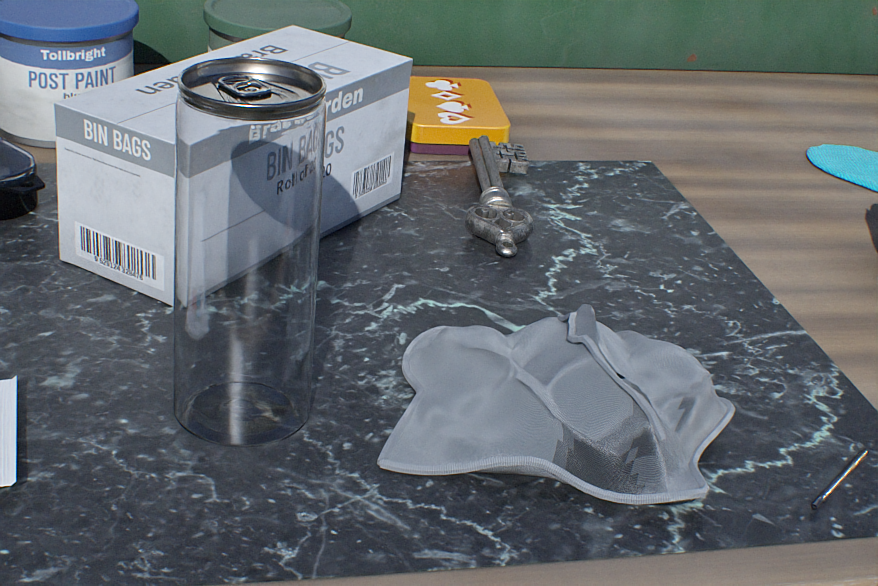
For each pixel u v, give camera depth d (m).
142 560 0.552
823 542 0.602
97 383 0.664
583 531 0.594
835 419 0.692
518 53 1.136
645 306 0.783
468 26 1.117
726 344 0.751
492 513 0.600
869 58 1.206
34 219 0.816
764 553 0.592
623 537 0.592
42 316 0.716
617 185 0.935
